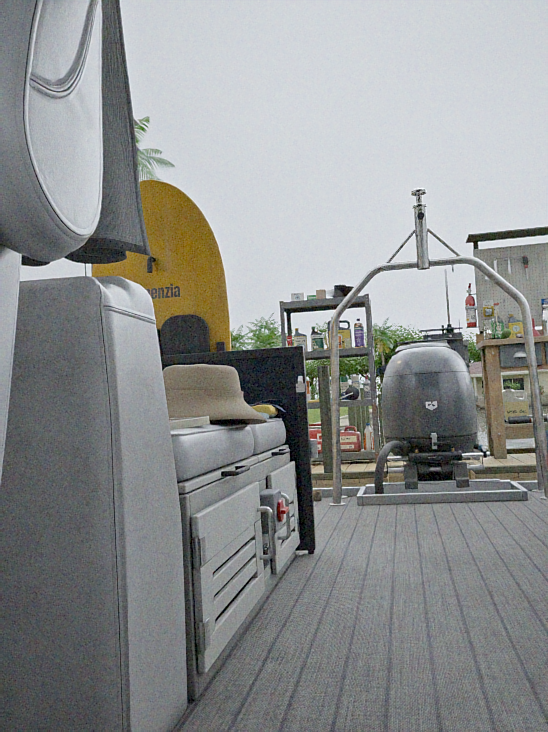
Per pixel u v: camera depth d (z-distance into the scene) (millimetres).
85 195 602
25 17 541
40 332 911
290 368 2285
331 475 4436
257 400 2299
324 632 1471
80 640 894
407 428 3589
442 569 1954
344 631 1470
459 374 3616
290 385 2282
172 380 1574
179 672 1084
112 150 1103
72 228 571
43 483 909
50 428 913
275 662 1316
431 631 1441
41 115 541
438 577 1869
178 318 2411
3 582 912
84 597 894
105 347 908
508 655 1289
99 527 894
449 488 3485
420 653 1321
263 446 1864
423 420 3544
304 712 1097
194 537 1175
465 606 1600
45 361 912
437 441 3533
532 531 2425
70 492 901
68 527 899
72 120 589
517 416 5331
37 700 902
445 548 2224
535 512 2808
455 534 2442
